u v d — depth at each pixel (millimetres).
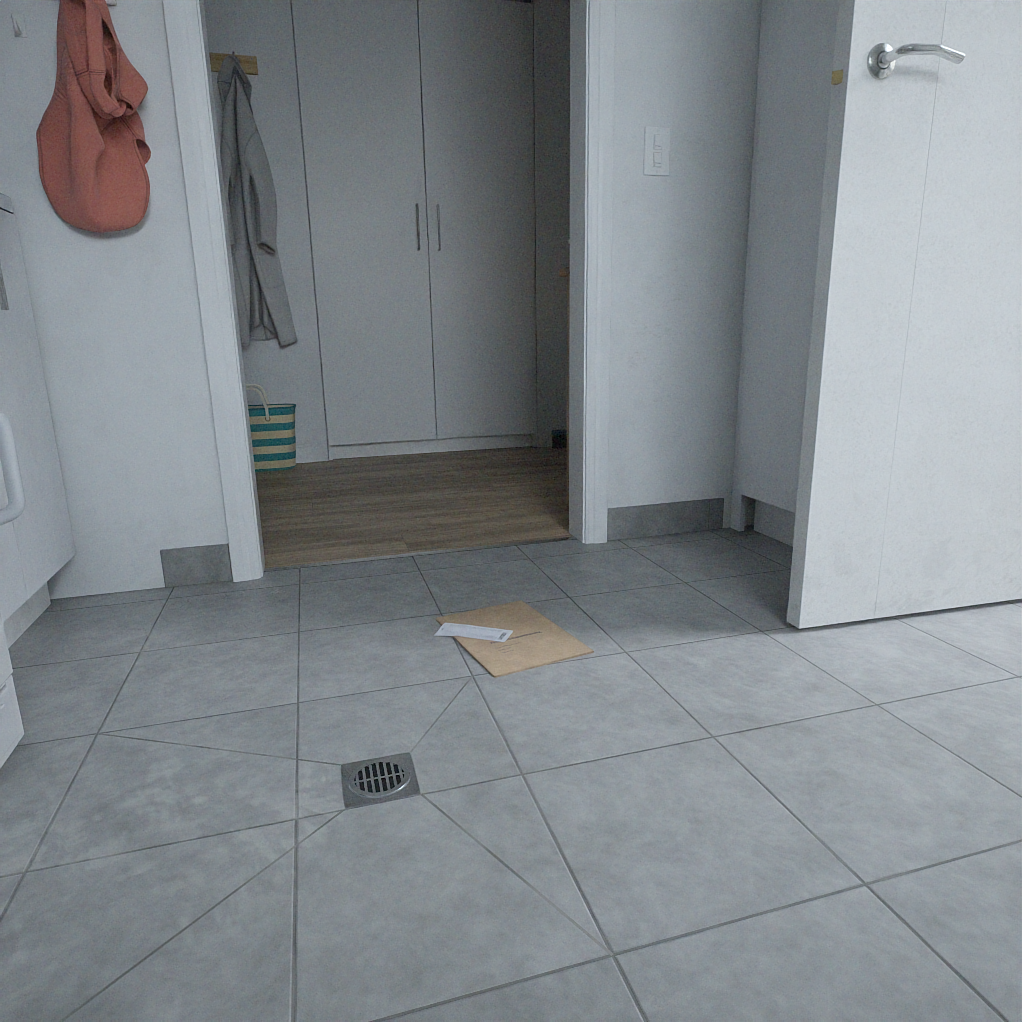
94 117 1402
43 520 1433
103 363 1566
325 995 639
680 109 1801
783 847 811
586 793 913
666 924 709
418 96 3184
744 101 1844
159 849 827
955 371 1326
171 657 1330
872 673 1216
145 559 1686
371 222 3250
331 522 2287
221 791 931
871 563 1383
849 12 1125
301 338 3283
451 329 3466
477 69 3228
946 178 1226
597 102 1725
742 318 1988
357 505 2513
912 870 773
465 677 1230
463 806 892
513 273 3489
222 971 665
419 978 654
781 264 1781
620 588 1644
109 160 1449
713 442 2055
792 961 664
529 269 3507
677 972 655
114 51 1409
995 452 1396
